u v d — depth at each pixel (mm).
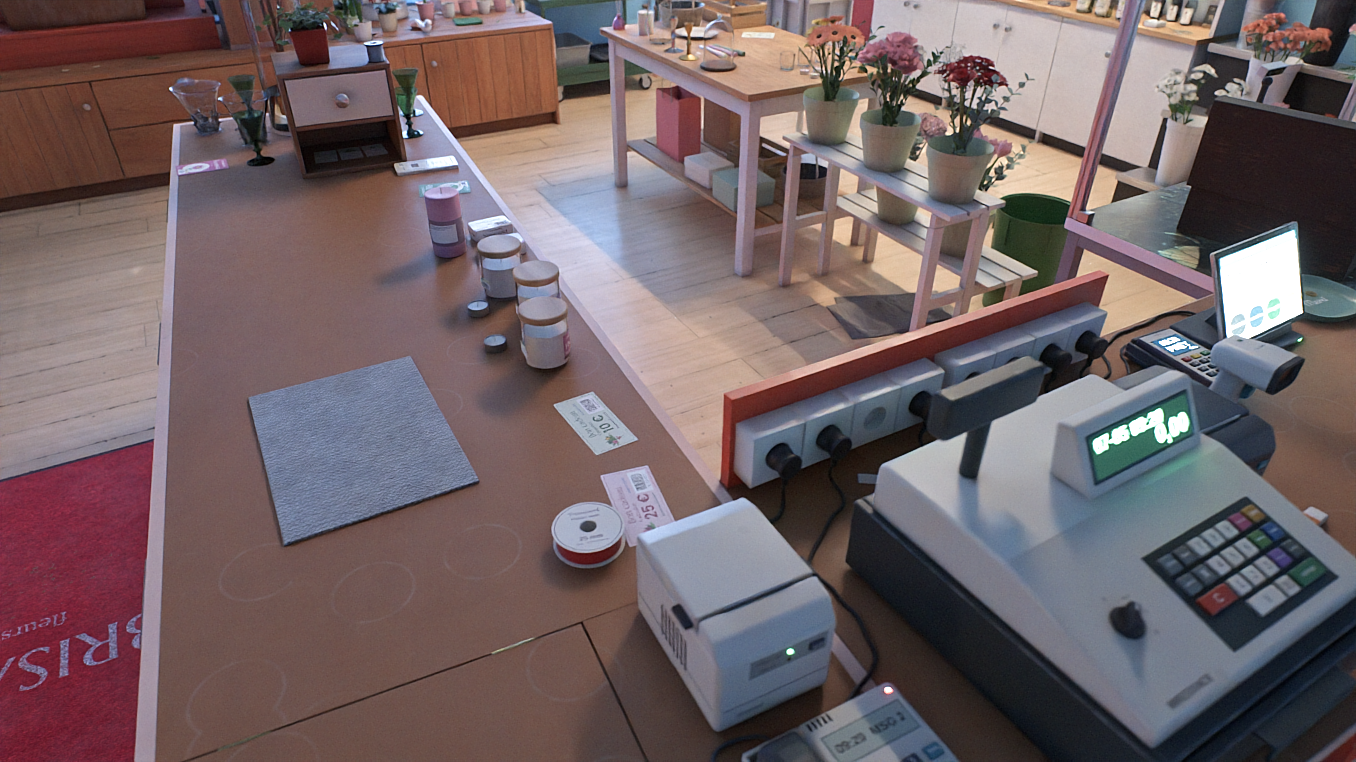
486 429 1301
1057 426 915
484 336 1526
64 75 4088
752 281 3649
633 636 979
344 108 2108
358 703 906
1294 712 794
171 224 1925
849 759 817
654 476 1211
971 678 915
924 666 946
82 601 2181
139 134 4323
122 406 2890
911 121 2997
